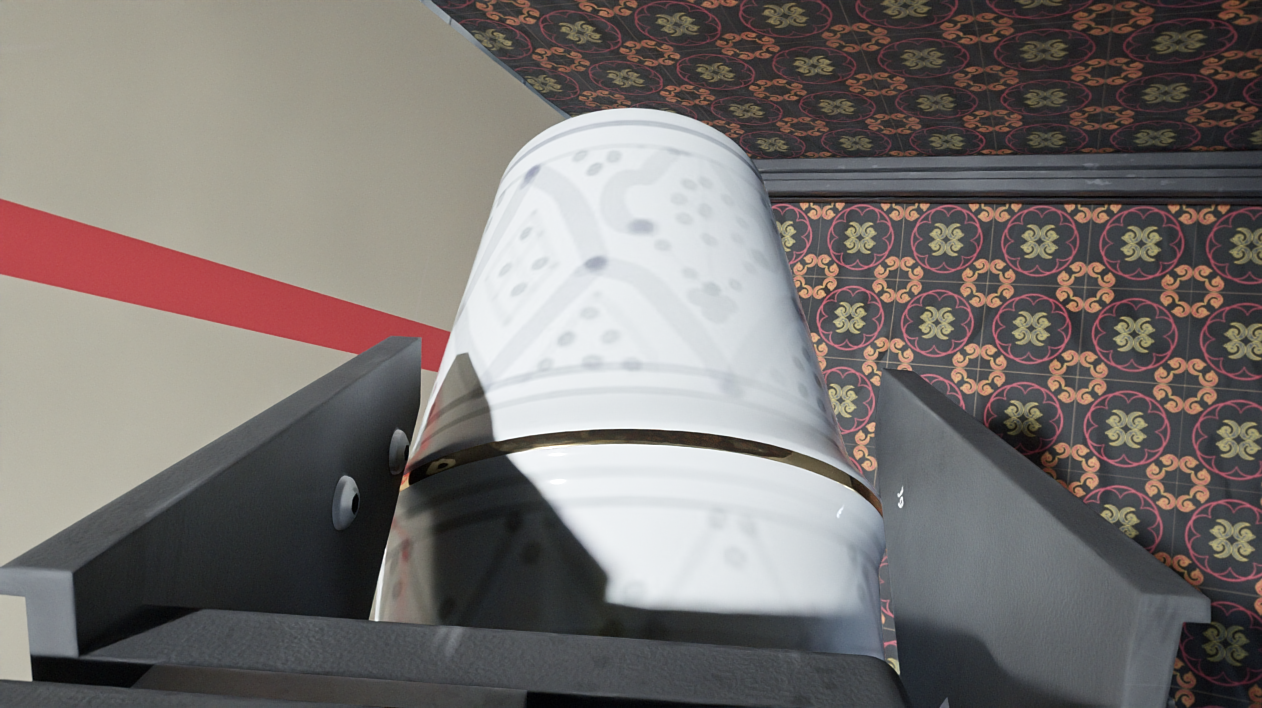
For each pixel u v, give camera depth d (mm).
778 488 118
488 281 150
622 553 110
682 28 568
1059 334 684
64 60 379
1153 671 61
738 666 58
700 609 108
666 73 640
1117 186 652
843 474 126
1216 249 653
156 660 55
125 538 59
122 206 407
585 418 117
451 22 1178
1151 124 615
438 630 60
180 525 66
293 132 491
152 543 62
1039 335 690
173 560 65
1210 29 491
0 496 370
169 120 424
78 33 383
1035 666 75
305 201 502
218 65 445
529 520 114
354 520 106
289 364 501
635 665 58
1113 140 646
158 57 417
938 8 503
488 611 110
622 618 106
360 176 539
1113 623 63
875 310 746
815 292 771
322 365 524
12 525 375
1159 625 60
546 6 567
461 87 618
